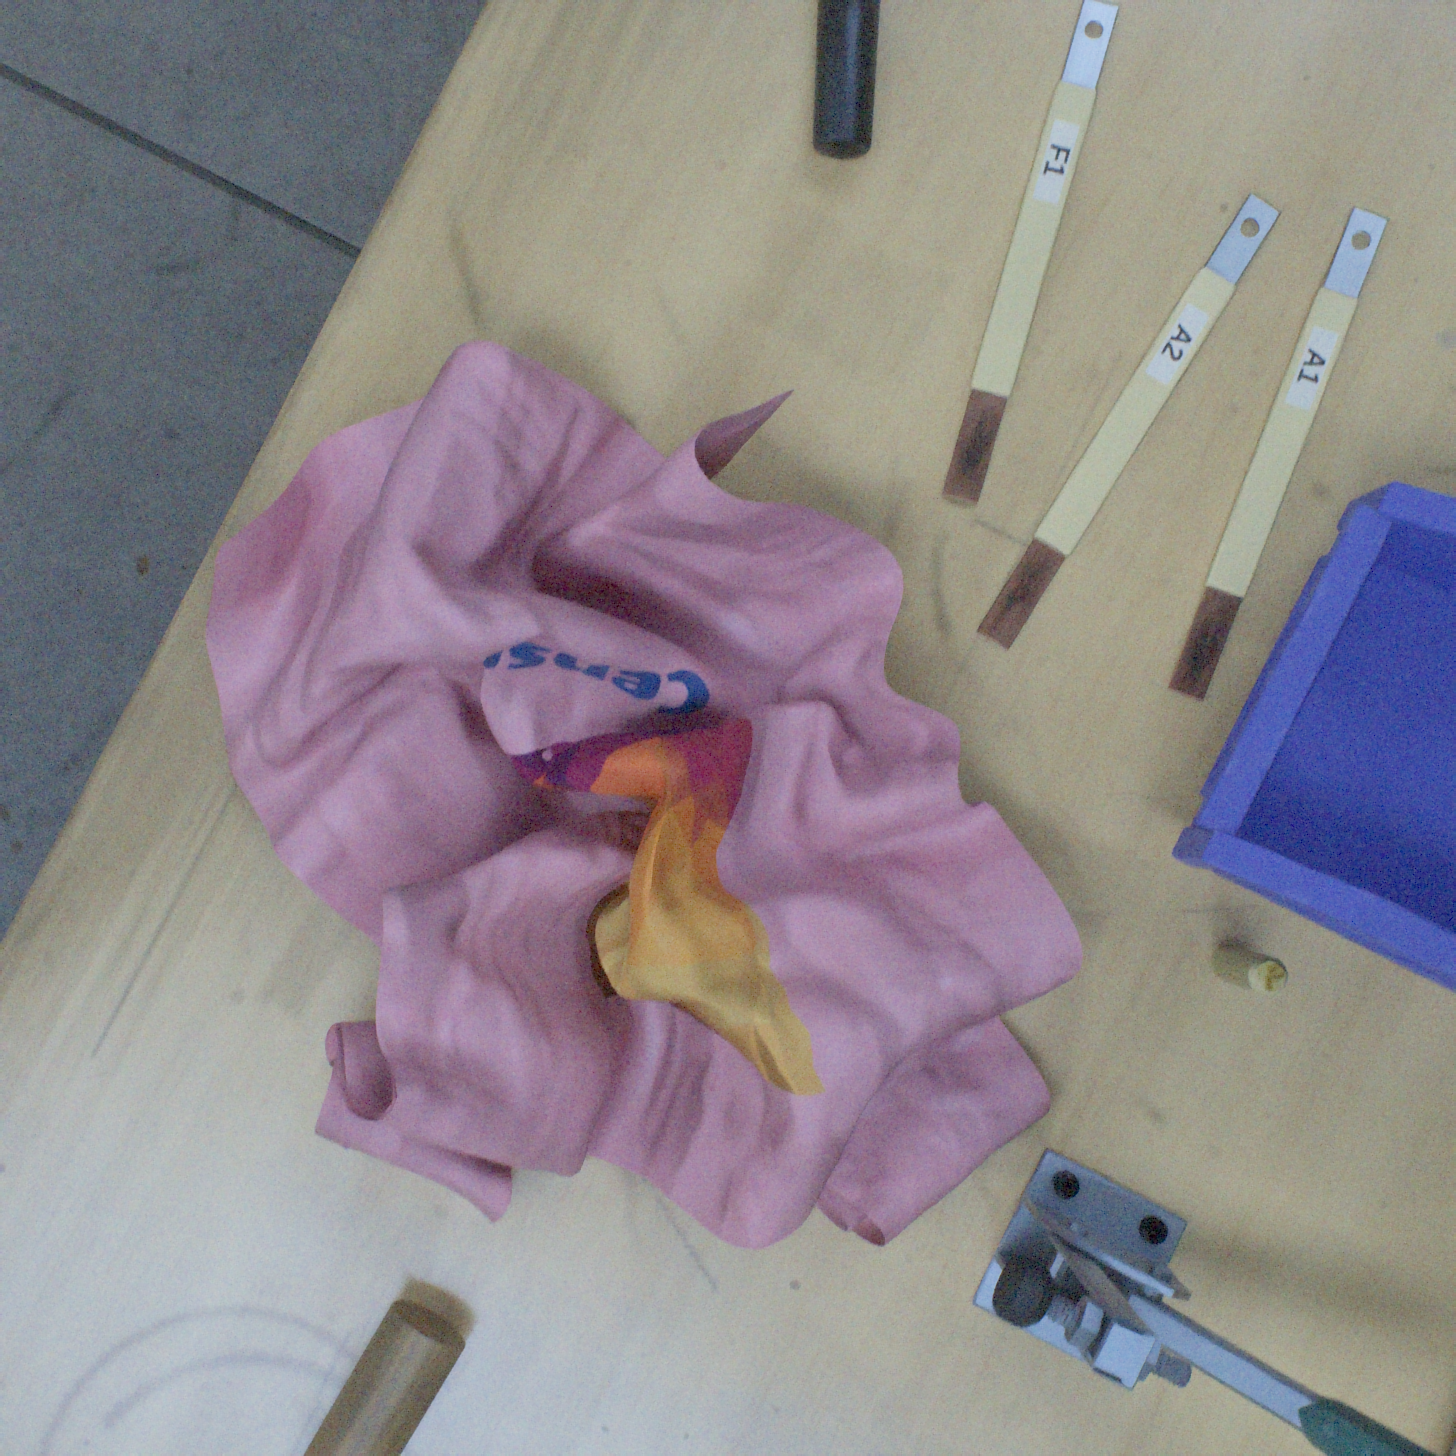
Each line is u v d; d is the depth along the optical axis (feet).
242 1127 1.736
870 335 1.763
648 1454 1.728
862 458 1.759
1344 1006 1.744
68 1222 1.733
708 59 1.771
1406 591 1.730
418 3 4.597
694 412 1.760
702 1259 1.734
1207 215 1.768
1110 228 1.767
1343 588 1.587
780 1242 1.735
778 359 1.762
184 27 4.593
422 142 1.768
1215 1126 1.740
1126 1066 1.741
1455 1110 1.741
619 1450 1.728
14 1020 1.739
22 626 4.543
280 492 1.756
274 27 4.594
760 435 1.760
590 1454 1.728
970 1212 1.736
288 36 4.593
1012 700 1.752
